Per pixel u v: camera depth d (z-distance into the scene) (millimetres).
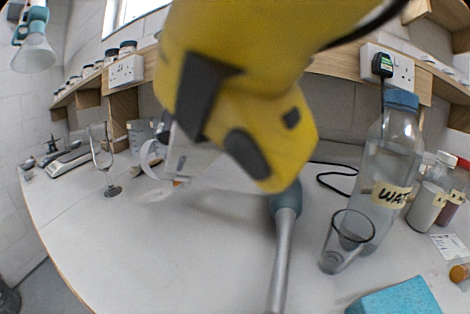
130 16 650
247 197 342
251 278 169
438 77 157
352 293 121
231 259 198
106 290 117
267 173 82
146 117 677
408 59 163
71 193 301
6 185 366
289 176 83
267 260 195
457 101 184
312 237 227
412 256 131
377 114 423
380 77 206
